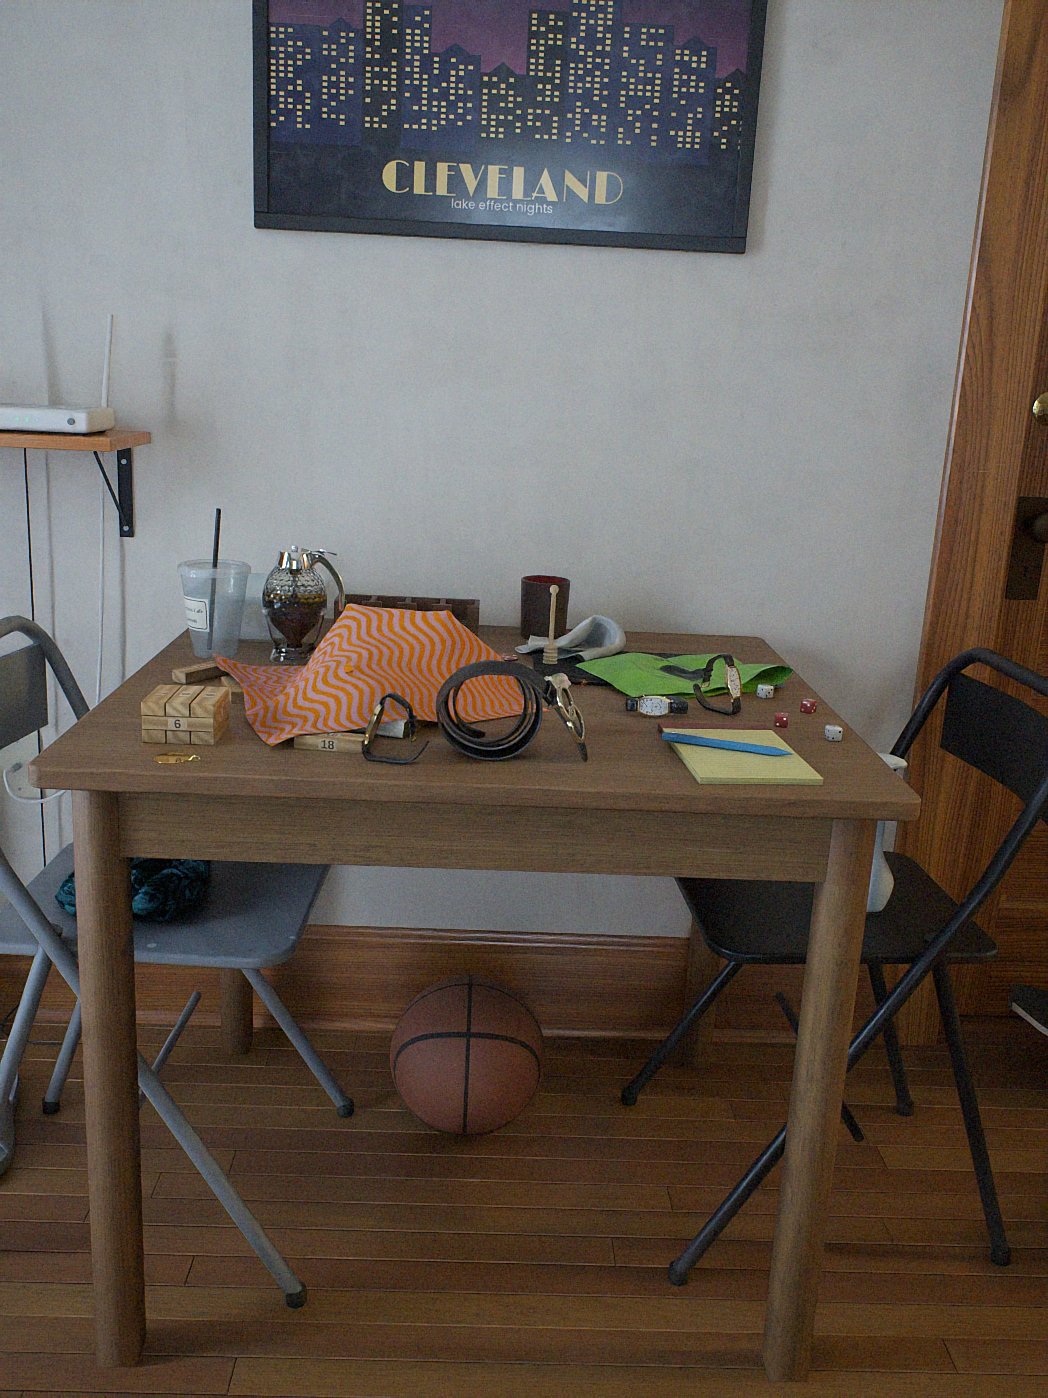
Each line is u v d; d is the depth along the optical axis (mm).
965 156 1894
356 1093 2017
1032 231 1906
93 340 1933
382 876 2168
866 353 1964
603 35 1826
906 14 1843
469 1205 1763
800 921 1650
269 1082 2036
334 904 2179
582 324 1943
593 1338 1530
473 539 2024
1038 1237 1754
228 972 2076
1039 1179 1884
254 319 1931
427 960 2191
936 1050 2237
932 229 1920
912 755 2114
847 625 2074
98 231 1894
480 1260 1654
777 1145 1593
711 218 1894
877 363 1968
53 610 2038
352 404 1966
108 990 1331
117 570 2024
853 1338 1551
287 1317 1539
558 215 1888
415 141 1857
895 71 1862
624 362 1959
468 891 2178
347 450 1984
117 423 1965
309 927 2183
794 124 1878
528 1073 1850
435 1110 1827
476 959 2193
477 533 2022
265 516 2007
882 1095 2086
